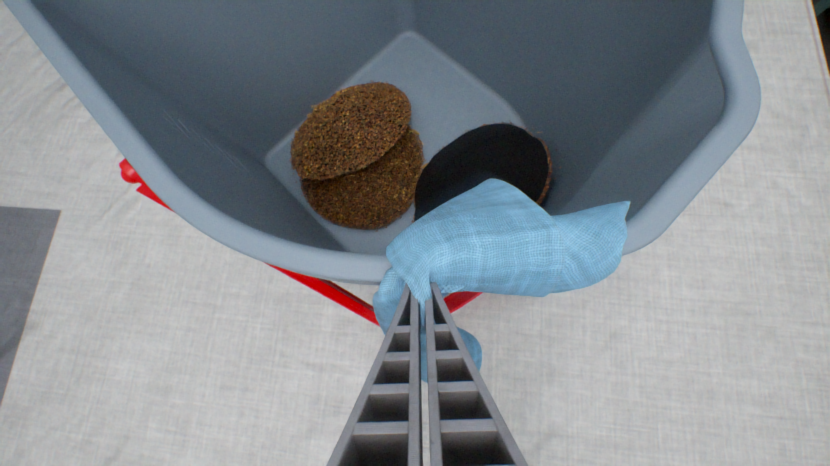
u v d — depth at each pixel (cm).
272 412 36.8
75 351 40.3
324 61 40.5
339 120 36.1
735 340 34.6
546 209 29.3
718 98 14.0
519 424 34.6
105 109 15.7
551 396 34.9
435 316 12.0
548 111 35.0
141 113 18.3
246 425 36.7
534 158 32.4
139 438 37.4
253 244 13.5
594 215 12.8
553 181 32.7
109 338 40.3
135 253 42.6
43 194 45.9
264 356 38.3
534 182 31.1
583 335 36.0
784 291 35.3
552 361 35.7
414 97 43.9
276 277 40.3
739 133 12.9
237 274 40.8
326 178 35.9
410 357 9.4
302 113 43.3
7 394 39.8
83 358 40.0
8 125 49.2
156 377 38.8
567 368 35.4
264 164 42.8
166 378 38.6
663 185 12.9
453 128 42.4
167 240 42.6
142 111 18.8
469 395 8.6
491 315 37.3
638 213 12.7
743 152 39.1
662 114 16.7
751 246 36.6
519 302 37.3
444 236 11.9
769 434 32.4
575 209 18.8
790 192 37.5
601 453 33.3
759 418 32.8
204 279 41.0
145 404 38.2
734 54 13.7
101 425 38.0
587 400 34.5
